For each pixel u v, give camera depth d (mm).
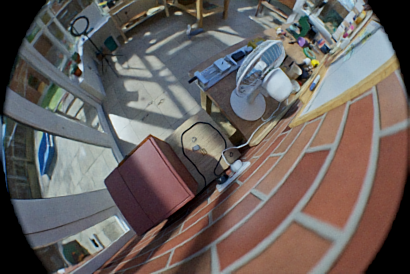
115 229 1300
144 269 172
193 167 643
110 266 251
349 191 55
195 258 149
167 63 1764
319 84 379
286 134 359
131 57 1811
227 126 1384
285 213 117
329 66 407
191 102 1644
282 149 294
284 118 568
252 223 150
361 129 75
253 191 238
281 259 65
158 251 247
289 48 793
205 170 641
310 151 172
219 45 1840
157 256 219
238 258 103
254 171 334
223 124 1388
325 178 100
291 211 111
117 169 404
